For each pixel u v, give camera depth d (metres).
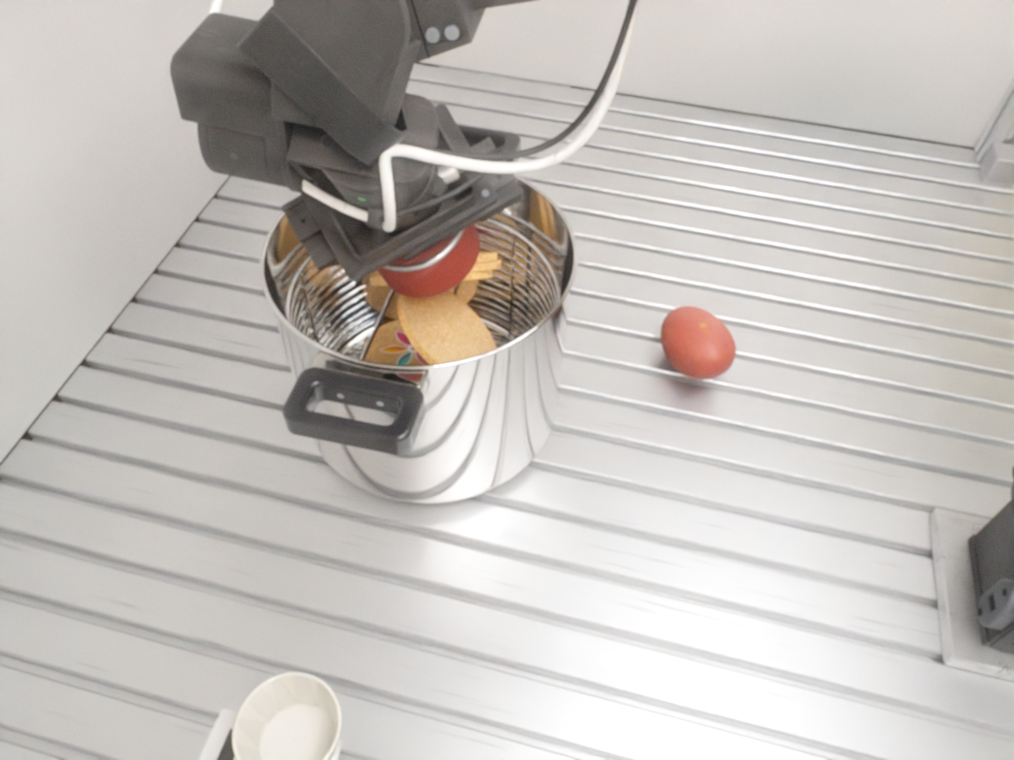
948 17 0.944
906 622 0.630
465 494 0.671
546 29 1.080
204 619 0.620
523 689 0.591
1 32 0.616
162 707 0.589
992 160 0.990
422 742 0.566
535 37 1.093
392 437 0.495
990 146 1.005
